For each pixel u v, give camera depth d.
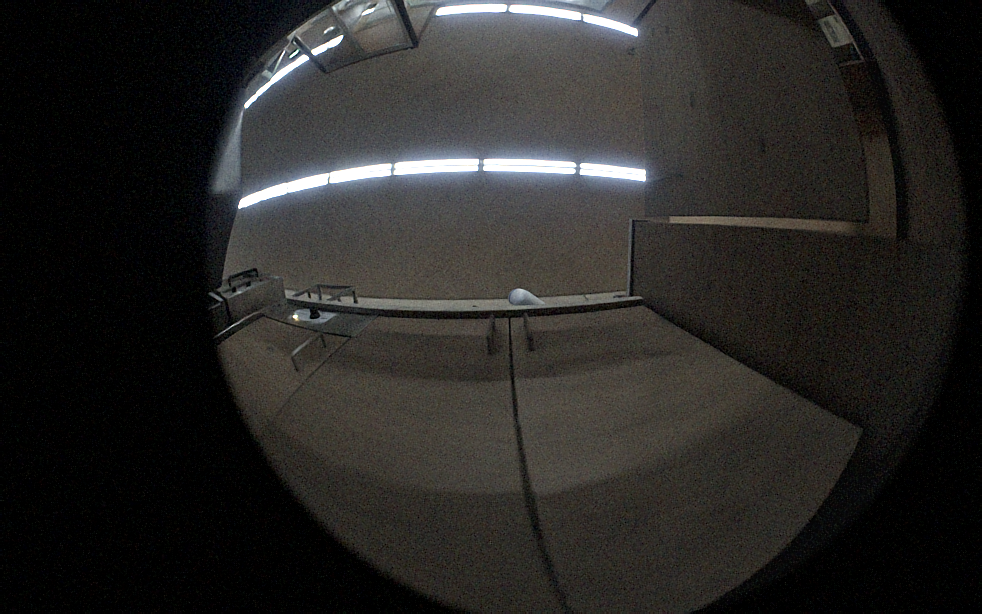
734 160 0.472
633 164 3.289
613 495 0.161
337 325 0.402
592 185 3.136
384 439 0.167
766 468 0.143
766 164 0.388
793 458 0.136
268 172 1.212
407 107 2.233
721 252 0.512
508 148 2.753
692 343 0.516
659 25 0.639
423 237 2.533
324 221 1.958
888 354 0.111
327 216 1.973
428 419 0.239
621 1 2.921
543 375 0.403
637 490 0.166
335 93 1.684
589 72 2.941
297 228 1.728
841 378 0.191
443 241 2.622
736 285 0.465
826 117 0.229
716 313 0.520
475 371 0.389
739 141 0.448
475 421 0.262
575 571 0.062
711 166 0.547
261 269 1.276
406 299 2.509
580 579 0.052
